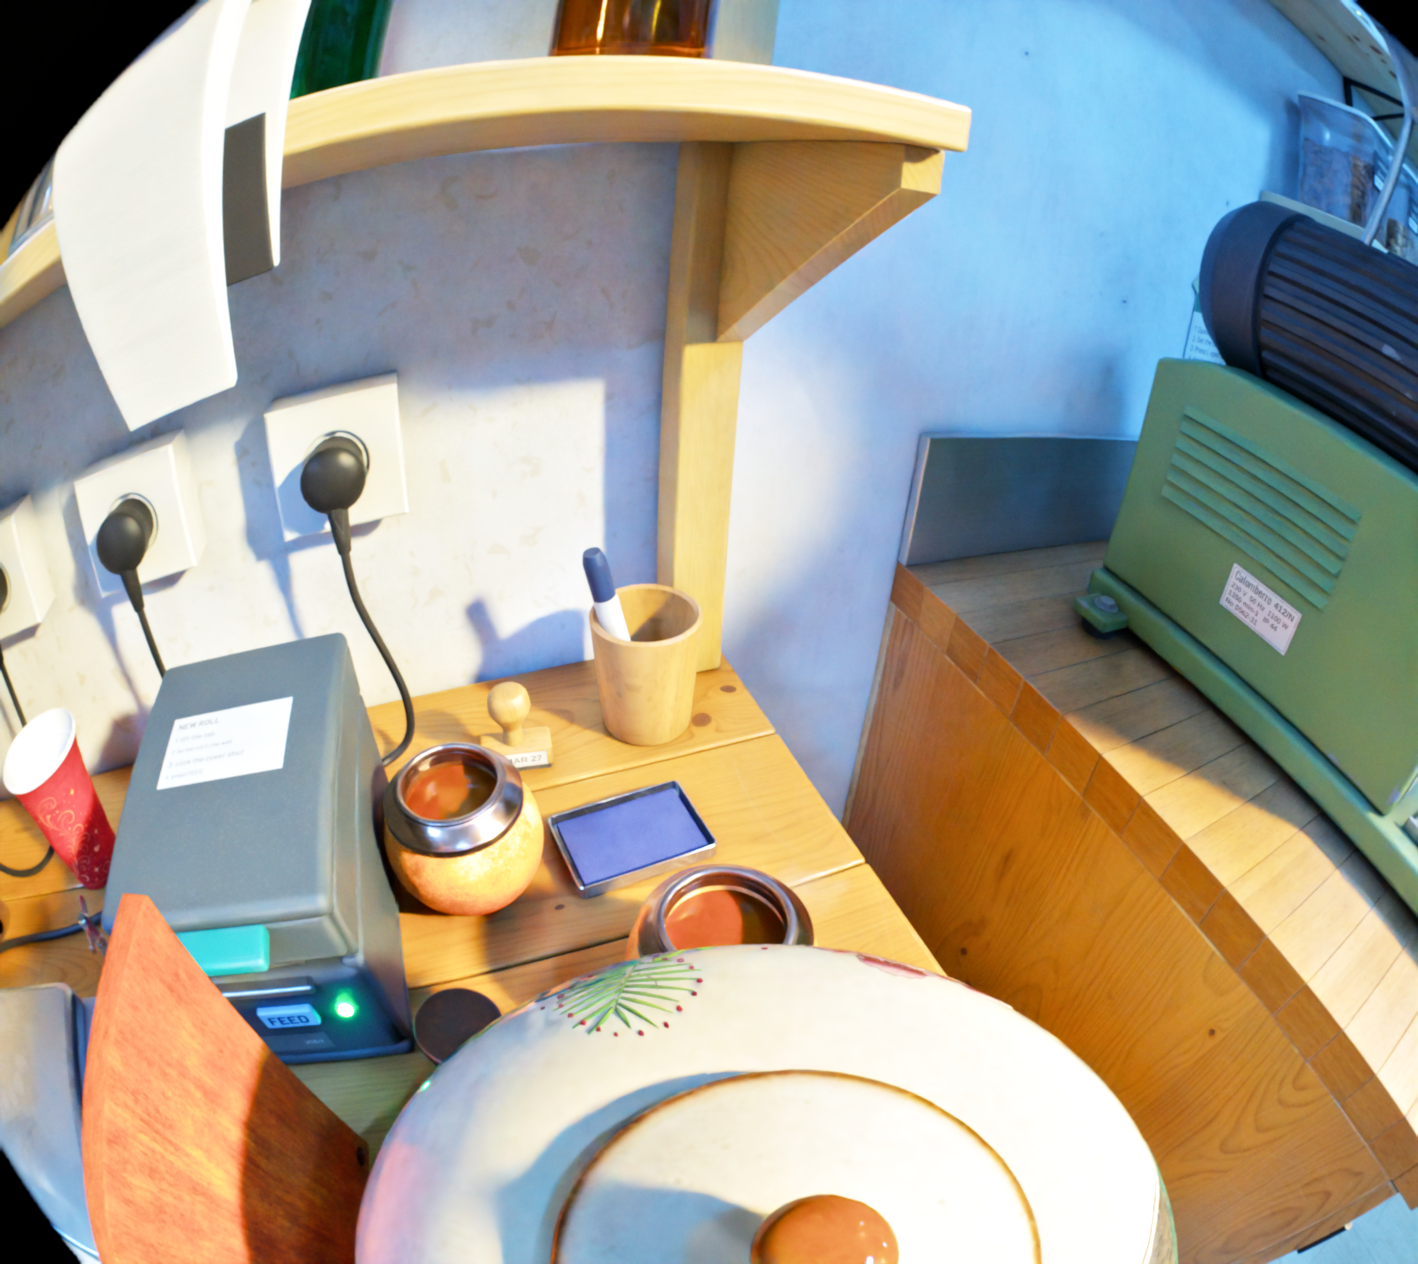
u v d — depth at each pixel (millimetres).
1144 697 544
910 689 690
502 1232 113
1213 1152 404
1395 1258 612
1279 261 386
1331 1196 290
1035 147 459
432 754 376
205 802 257
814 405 540
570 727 521
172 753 274
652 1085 145
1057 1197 126
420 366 398
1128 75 428
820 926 414
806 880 441
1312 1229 300
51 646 341
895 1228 108
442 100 149
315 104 128
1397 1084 269
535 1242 111
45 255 92
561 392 453
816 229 301
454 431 435
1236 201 558
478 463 456
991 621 604
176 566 351
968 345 560
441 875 342
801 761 777
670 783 476
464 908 356
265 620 440
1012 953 616
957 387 582
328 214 307
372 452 384
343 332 360
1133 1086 487
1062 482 680
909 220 470
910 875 753
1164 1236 125
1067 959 549
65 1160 124
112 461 297
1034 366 600
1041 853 563
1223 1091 399
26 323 201
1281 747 466
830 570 644
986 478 637
